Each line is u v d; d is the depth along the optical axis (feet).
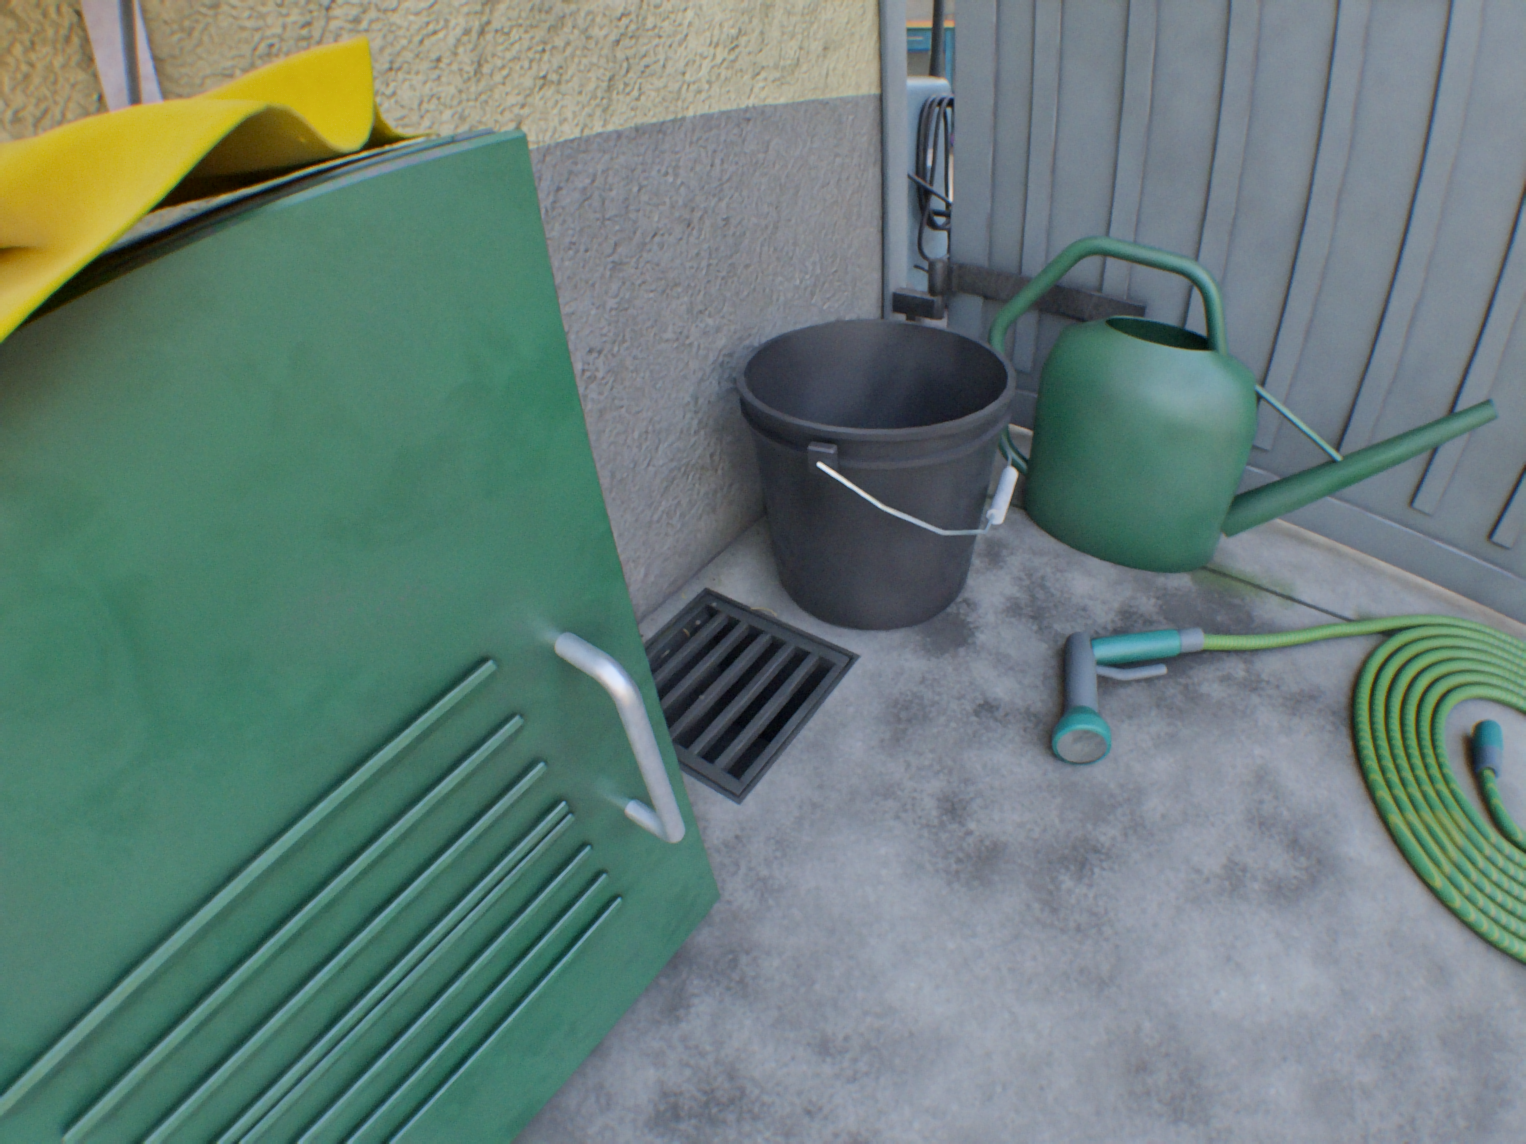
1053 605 2.495
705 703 2.247
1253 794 1.784
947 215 4.167
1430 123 1.544
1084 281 2.803
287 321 0.454
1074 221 2.682
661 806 0.961
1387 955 1.312
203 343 0.401
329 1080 0.663
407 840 0.714
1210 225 2.296
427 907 0.764
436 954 0.773
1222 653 2.234
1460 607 2.262
